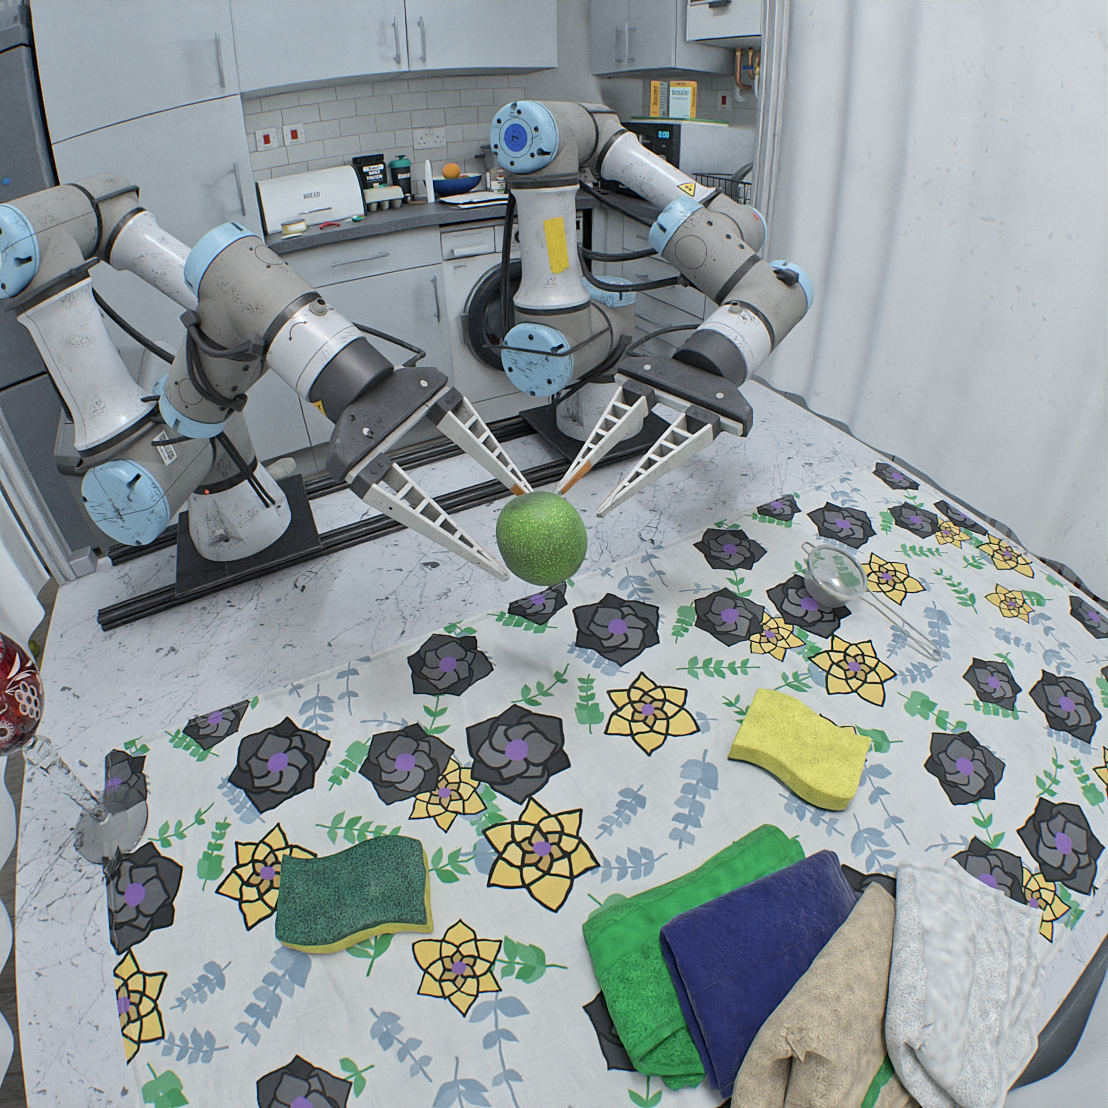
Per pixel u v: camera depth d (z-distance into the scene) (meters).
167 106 1.270
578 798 0.444
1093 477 0.568
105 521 0.463
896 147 0.651
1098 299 0.493
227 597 0.626
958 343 0.687
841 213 0.769
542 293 0.622
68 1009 0.275
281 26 1.441
